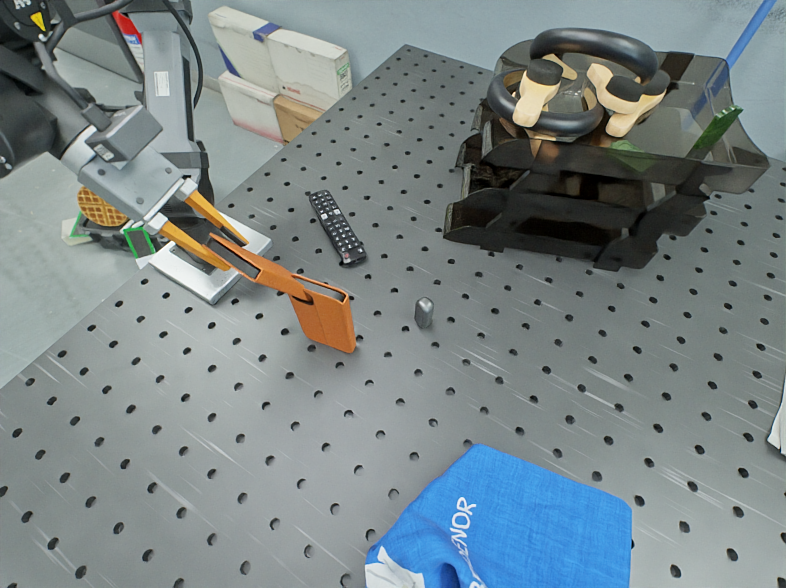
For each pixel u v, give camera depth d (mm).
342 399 556
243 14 1745
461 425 536
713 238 708
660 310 630
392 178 793
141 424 539
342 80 1643
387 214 741
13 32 295
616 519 475
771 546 462
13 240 1728
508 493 490
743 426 534
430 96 943
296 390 563
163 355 592
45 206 1836
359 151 837
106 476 504
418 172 802
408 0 1367
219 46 1853
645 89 599
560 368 579
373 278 665
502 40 1300
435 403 552
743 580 445
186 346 600
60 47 2545
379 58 1592
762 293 646
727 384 565
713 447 520
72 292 1584
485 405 551
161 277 667
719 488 494
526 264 679
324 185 783
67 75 2419
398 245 702
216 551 461
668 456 514
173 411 548
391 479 501
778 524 473
